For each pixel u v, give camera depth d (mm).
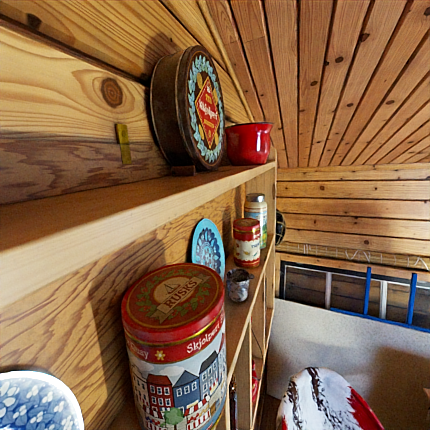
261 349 770
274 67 724
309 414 1277
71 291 237
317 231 1959
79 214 125
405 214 1645
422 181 1561
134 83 324
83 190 248
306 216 1971
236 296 513
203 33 537
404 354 1484
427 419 1329
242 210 947
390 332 1513
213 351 264
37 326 207
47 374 217
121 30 298
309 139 1278
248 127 575
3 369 184
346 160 1608
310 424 1261
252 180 947
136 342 239
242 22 565
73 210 138
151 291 301
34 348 206
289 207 2023
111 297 289
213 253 591
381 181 1669
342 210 1831
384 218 1716
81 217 117
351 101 872
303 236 2019
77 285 244
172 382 240
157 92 333
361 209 1767
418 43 593
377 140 1219
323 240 1947
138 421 287
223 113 476
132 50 318
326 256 1895
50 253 90
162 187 230
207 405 267
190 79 329
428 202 1571
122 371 313
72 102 238
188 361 240
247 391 546
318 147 1394
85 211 132
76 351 246
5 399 177
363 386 1602
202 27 531
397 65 668
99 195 200
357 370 1615
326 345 1703
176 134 341
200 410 261
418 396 1460
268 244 851
